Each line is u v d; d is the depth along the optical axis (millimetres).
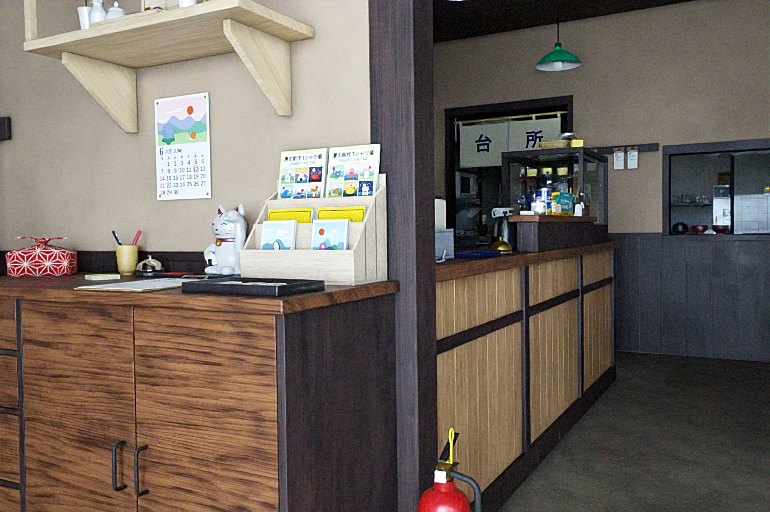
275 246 1710
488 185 8603
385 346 1670
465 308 2114
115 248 2209
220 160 1982
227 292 1397
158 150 2093
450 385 2011
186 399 1442
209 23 1670
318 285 1445
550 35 5434
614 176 5235
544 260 2724
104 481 1574
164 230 2101
